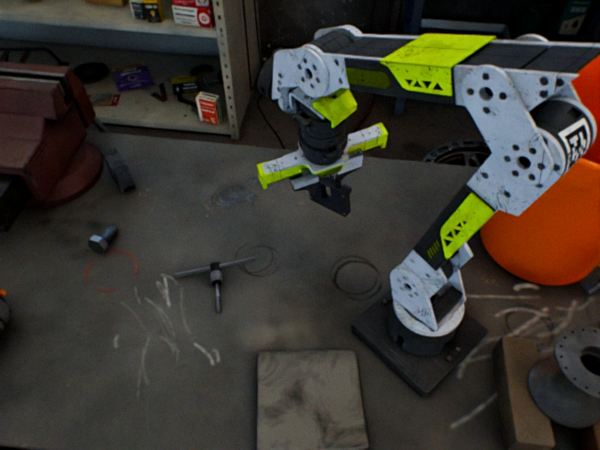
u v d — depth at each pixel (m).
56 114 0.818
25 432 0.641
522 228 0.716
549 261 0.733
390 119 2.381
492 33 2.320
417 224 0.871
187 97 2.393
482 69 0.384
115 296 0.771
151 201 0.899
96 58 2.597
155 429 0.644
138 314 0.751
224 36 1.892
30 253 0.822
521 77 0.369
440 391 0.680
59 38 2.664
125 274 0.797
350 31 0.540
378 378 0.690
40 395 0.671
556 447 0.635
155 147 0.993
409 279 0.614
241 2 2.067
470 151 1.973
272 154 0.983
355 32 0.541
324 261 0.817
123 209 0.886
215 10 1.818
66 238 0.843
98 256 0.819
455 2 2.397
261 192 0.916
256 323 0.743
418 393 0.677
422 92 0.439
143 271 0.801
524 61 0.386
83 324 0.739
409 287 0.633
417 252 0.574
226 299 0.769
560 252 0.708
